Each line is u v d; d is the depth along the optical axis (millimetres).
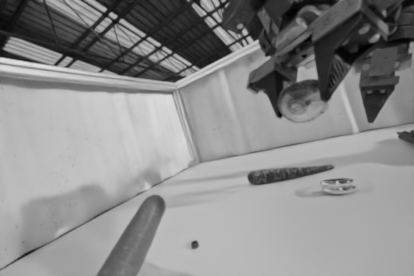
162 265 292
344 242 237
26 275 403
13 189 540
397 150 489
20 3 3845
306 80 180
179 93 1230
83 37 4814
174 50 6143
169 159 1061
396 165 407
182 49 6168
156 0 4249
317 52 177
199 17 4958
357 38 164
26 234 542
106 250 397
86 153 710
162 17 4732
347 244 233
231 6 239
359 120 809
